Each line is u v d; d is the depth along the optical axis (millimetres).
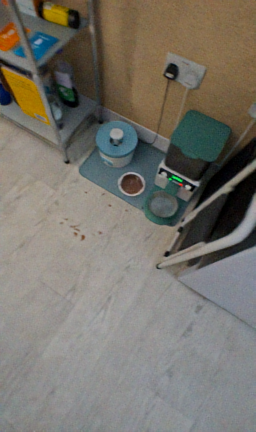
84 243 1036
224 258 535
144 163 1193
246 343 898
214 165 1097
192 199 1124
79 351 881
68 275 984
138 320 923
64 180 1152
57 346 886
